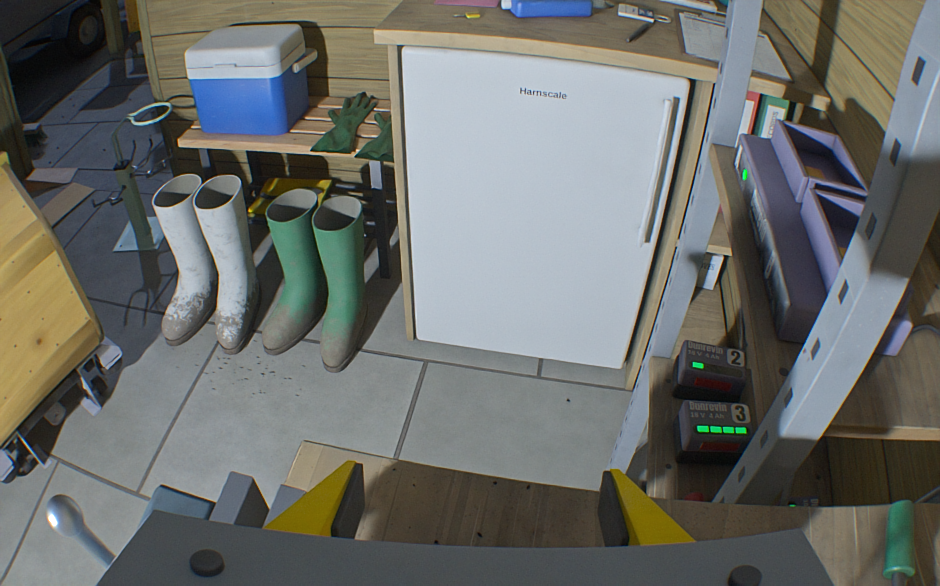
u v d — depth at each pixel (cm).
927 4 20.6
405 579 9.2
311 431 152.3
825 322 34.3
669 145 115.8
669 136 114.5
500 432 152.3
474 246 143.4
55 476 136.2
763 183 58.9
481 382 163.9
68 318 129.1
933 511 36.4
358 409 157.5
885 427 41.4
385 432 152.4
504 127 121.5
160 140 264.6
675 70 100.5
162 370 165.6
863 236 29.5
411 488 42.2
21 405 119.4
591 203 129.0
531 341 160.3
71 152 264.8
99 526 127.4
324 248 154.4
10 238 113.9
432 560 9.7
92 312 135.3
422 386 163.0
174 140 211.6
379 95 185.2
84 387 149.6
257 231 211.5
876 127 77.0
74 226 217.9
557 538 39.2
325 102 184.3
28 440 143.6
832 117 96.7
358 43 174.4
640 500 14.7
